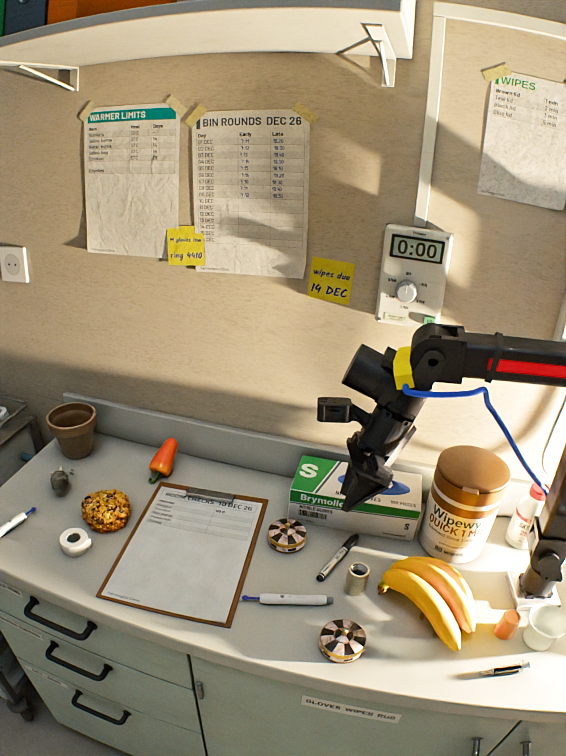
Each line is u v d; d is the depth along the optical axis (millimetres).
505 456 938
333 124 755
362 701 676
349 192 800
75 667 827
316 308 909
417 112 711
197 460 1107
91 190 913
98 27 496
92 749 1208
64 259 1002
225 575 818
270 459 1064
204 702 808
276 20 496
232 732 849
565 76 615
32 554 814
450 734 676
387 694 633
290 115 764
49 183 930
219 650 688
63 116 855
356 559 872
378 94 713
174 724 912
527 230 747
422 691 632
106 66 790
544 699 600
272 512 974
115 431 1151
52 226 973
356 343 919
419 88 692
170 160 849
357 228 825
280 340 957
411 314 837
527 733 635
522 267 776
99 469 1051
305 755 828
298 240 860
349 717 710
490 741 666
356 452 752
